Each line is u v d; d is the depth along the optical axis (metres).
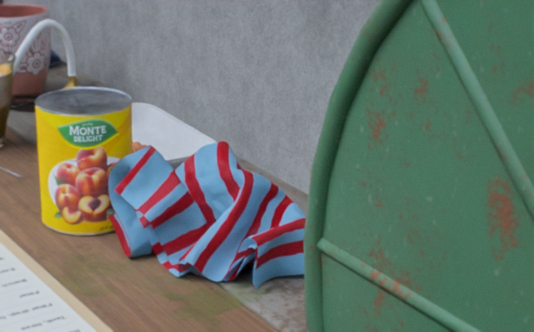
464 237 0.400
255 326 0.648
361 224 0.457
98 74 1.224
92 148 0.752
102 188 0.766
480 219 0.391
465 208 0.397
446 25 0.387
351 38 0.792
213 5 0.963
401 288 0.439
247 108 0.944
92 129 0.746
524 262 0.375
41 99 0.776
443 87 0.395
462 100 0.387
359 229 0.459
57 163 0.758
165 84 1.078
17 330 0.629
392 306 0.448
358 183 0.453
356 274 0.467
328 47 0.820
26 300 0.667
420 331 0.434
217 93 0.987
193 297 0.684
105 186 0.767
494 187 0.381
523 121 0.363
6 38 1.081
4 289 0.681
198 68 1.010
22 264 0.719
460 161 0.394
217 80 0.982
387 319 0.453
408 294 0.435
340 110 0.450
